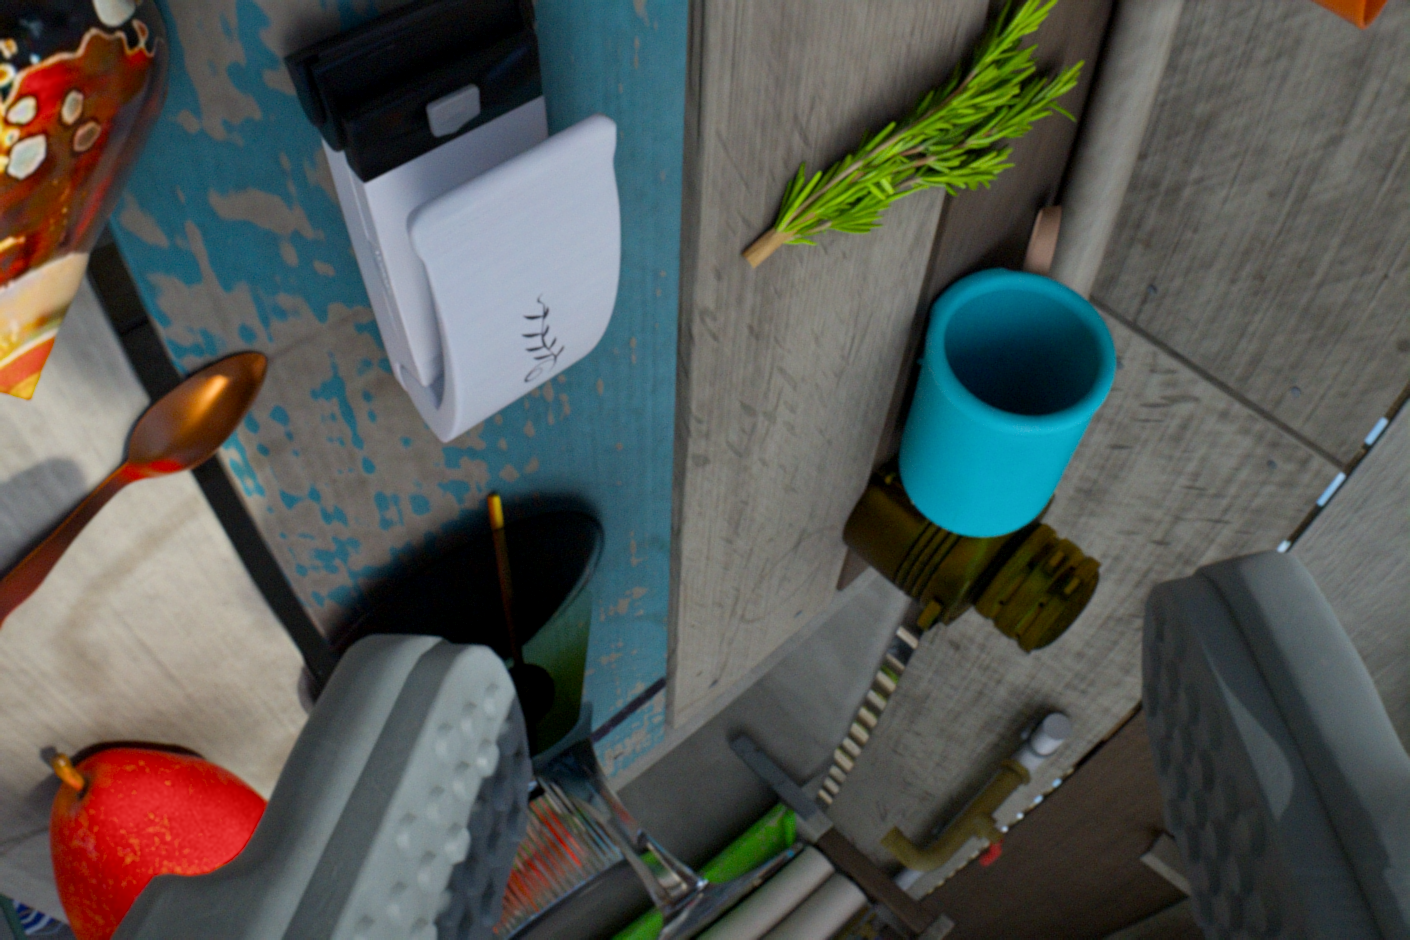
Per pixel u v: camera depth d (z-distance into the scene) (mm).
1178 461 566
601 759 487
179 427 188
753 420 389
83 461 182
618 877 332
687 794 985
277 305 201
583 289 198
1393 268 420
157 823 197
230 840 205
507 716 71
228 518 653
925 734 941
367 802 52
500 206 172
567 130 177
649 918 831
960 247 455
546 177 177
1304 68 428
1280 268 472
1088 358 450
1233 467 533
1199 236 506
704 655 504
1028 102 405
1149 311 549
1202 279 513
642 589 399
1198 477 557
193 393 190
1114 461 609
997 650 785
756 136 295
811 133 316
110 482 187
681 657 481
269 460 219
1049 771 792
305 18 177
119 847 188
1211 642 53
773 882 914
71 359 171
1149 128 510
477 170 196
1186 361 544
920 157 380
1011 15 368
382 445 244
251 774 273
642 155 262
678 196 281
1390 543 458
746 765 1016
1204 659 52
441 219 163
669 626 466
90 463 183
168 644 221
